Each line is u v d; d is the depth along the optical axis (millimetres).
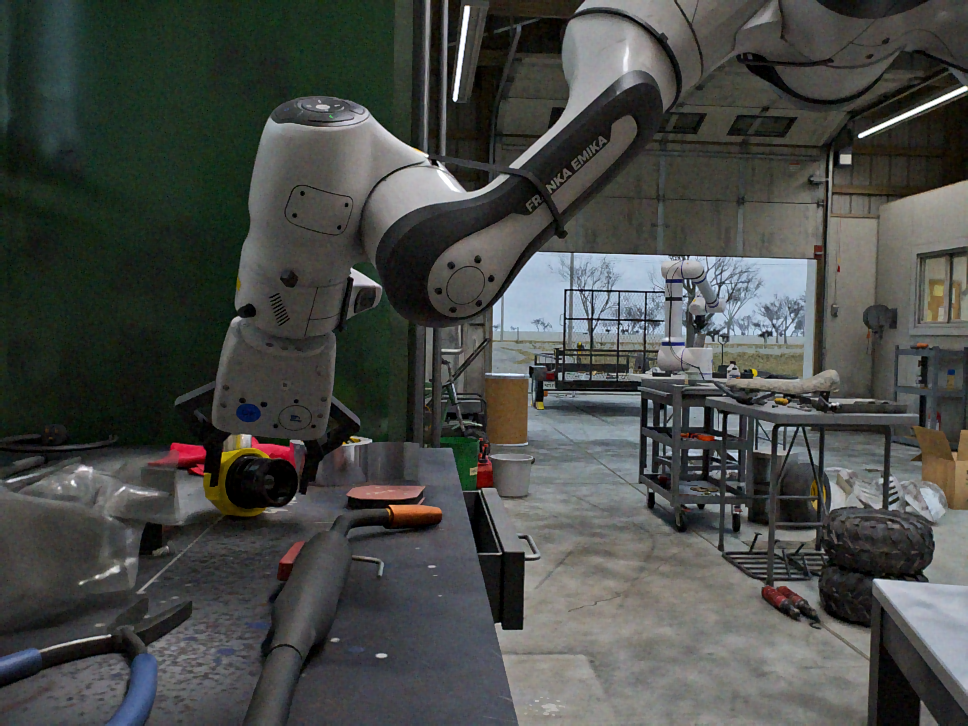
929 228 8584
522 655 2698
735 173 9301
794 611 3080
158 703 406
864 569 3026
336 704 409
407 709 406
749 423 4425
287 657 403
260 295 658
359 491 881
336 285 671
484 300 625
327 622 472
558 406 12141
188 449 1186
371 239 644
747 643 2844
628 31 639
